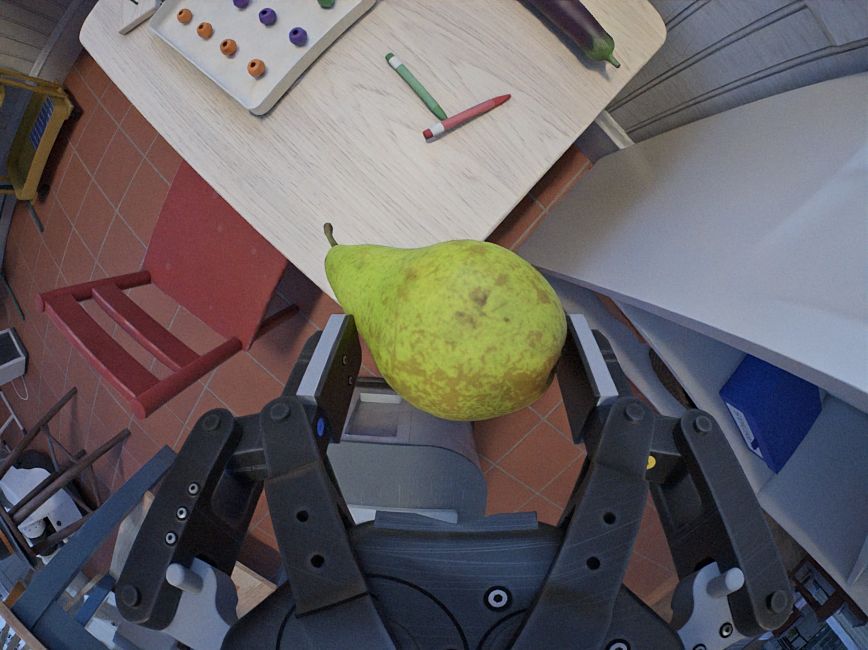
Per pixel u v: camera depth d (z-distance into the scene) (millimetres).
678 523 64
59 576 276
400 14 267
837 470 342
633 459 63
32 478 719
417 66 279
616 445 67
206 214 501
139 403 291
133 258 788
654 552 1110
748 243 193
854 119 114
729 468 56
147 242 783
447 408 93
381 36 271
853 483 286
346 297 117
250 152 287
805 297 127
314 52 258
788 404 346
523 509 996
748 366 404
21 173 591
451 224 310
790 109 202
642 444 66
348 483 609
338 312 848
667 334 405
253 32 258
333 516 52
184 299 527
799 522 357
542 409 924
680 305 227
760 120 246
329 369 91
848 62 117
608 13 269
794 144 183
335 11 260
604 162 673
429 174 301
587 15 235
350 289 115
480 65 281
